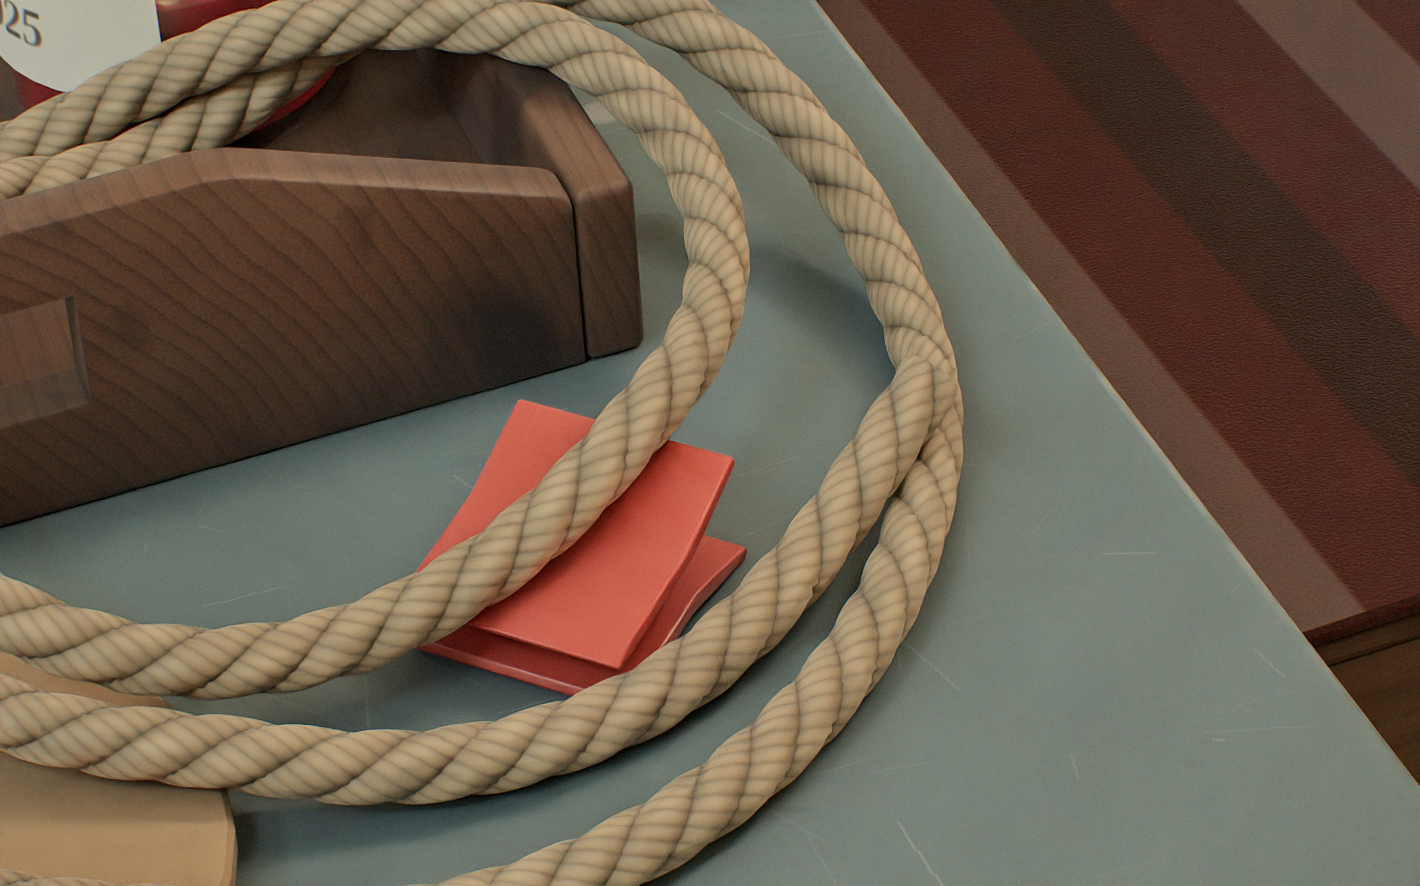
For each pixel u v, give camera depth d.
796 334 0.735
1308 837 0.626
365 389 0.717
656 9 0.753
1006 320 0.734
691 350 0.678
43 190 0.687
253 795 0.648
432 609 0.652
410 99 0.792
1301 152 2.340
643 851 0.620
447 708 0.662
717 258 0.696
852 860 0.628
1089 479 0.697
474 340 0.720
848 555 0.674
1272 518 2.086
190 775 0.635
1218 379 2.179
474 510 0.677
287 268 0.699
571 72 0.735
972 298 0.740
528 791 0.645
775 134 0.749
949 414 0.697
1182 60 2.423
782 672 0.663
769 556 0.666
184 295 0.695
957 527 0.689
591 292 0.724
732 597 0.661
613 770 0.648
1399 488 2.098
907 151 0.778
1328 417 2.148
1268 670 0.656
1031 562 0.681
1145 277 2.255
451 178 0.706
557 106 0.736
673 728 0.654
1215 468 2.120
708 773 0.629
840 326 0.736
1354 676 1.997
